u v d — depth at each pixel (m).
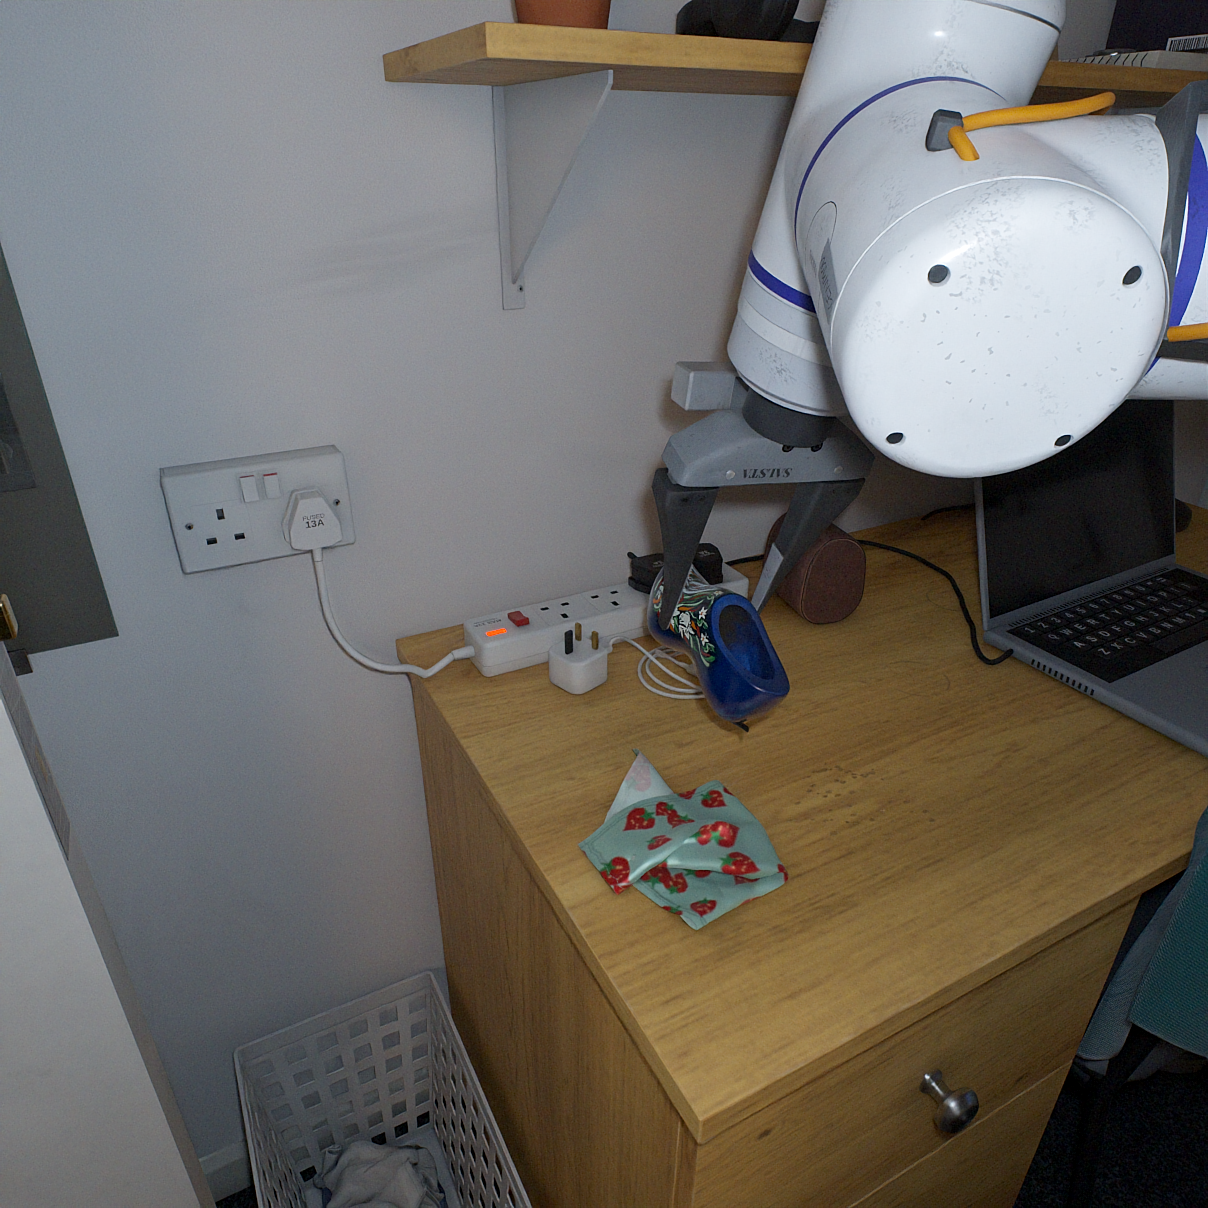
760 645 0.622
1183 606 0.897
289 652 0.838
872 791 0.663
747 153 0.843
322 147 0.673
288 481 0.735
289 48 0.636
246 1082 0.977
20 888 0.440
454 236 0.747
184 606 0.772
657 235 0.835
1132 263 0.252
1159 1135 1.167
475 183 0.737
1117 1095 1.216
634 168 0.796
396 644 0.867
